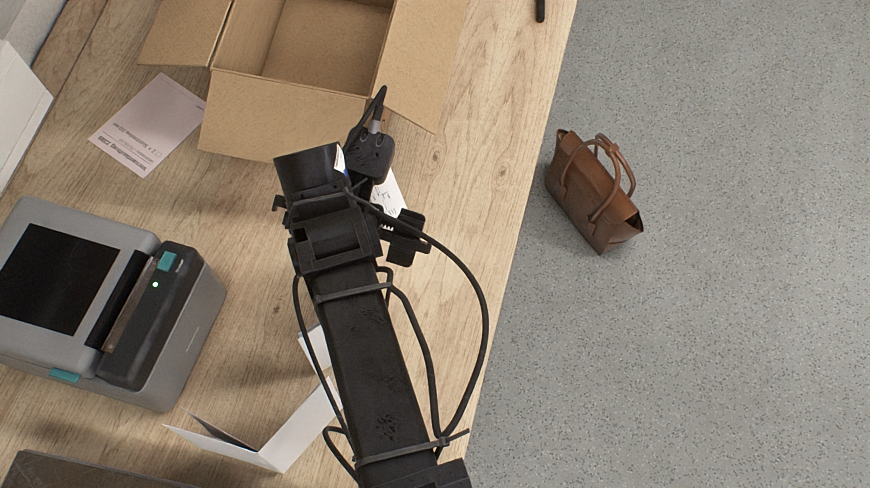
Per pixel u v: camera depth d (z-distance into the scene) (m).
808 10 2.341
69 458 0.902
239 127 0.975
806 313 1.982
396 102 0.986
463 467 0.524
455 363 0.996
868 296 2.002
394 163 1.108
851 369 1.929
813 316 1.979
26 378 0.985
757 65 2.268
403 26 1.018
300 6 1.205
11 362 0.923
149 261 0.886
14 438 0.957
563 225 2.069
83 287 0.871
